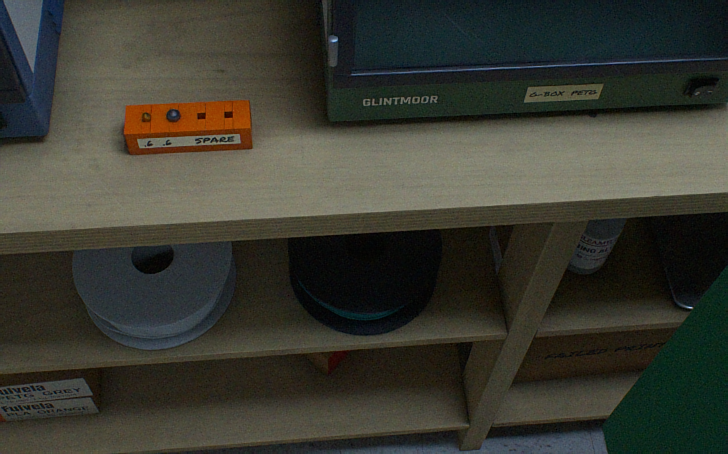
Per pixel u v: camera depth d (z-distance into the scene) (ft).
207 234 2.639
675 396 1.967
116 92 2.814
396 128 2.785
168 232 2.610
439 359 5.065
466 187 2.681
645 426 2.149
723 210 2.801
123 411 4.833
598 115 2.845
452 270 4.024
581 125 2.821
